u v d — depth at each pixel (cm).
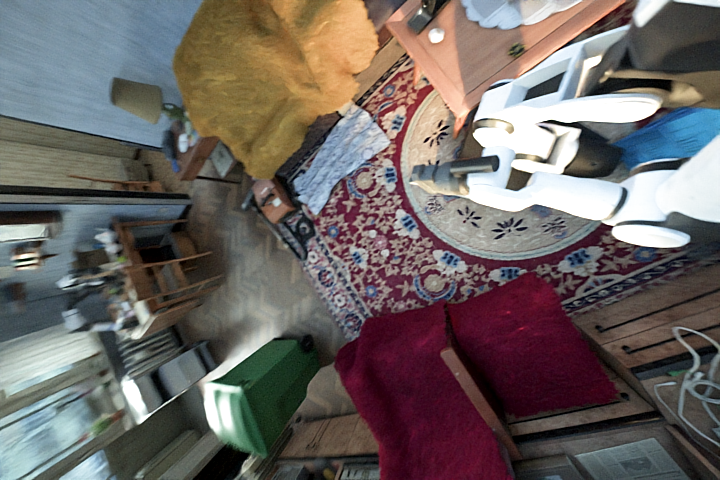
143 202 203.7
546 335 81.2
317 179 156.2
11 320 196.7
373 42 101.2
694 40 19.3
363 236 154.4
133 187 242.5
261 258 204.3
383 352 111.7
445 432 87.2
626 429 67.4
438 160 127.3
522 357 86.1
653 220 26.0
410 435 97.8
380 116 139.3
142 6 94.7
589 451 72.9
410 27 79.0
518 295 95.0
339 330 173.0
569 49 41.9
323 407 193.4
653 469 64.4
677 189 22.0
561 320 81.3
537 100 47.4
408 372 103.5
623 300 94.7
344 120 144.8
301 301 188.1
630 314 86.2
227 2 90.0
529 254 111.8
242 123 120.1
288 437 195.9
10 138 199.8
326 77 100.2
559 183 34.1
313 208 166.9
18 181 191.5
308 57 91.5
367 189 149.2
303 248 175.1
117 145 276.2
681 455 61.2
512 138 73.4
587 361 76.8
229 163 180.6
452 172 44.4
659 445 63.2
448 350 82.7
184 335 304.9
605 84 36.6
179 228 271.5
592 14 57.2
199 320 276.5
